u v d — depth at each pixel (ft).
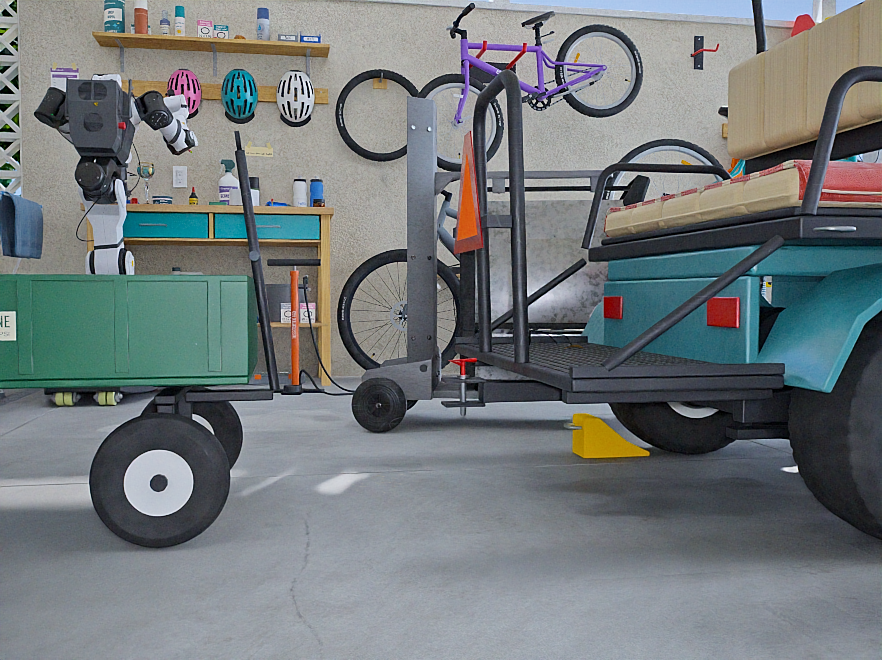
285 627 3.893
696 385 4.770
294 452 8.197
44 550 5.062
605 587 4.425
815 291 5.240
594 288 9.434
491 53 16.061
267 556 4.947
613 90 16.525
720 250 5.658
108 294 4.933
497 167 16.175
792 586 4.441
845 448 4.740
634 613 4.065
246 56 15.261
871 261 5.411
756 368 4.832
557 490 6.612
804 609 4.117
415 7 15.767
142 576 4.596
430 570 4.697
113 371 4.956
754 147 7.702
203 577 4.580
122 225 12.886
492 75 16.056
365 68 15.650
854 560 4.875
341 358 15.795
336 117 15.379
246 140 15.322
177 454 5.037
